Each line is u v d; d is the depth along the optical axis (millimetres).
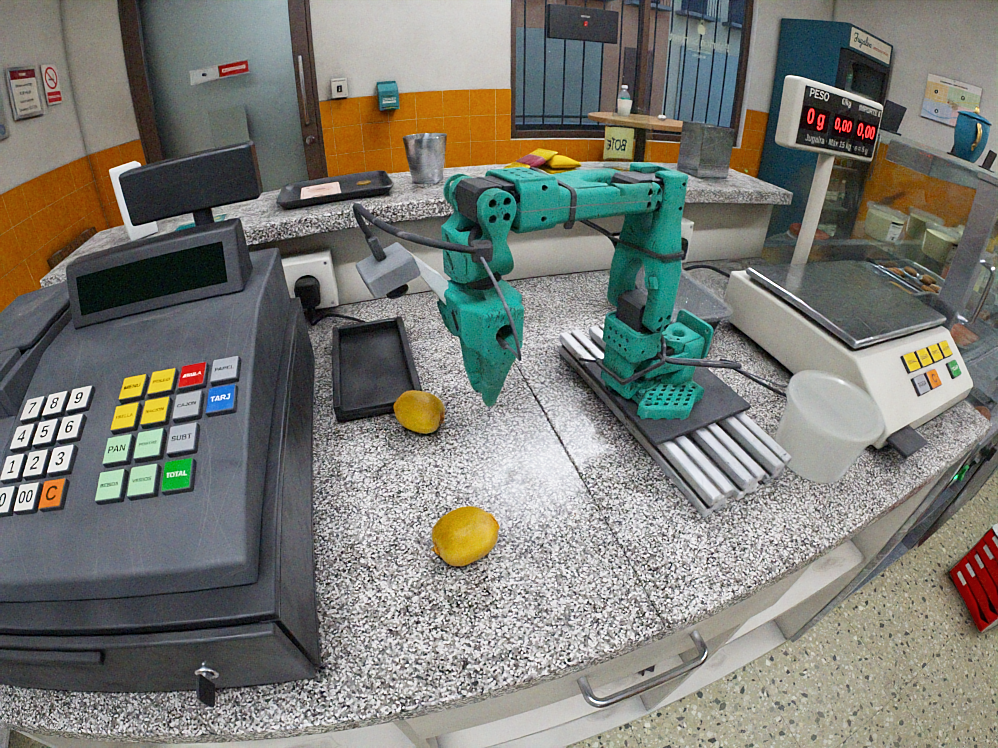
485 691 286
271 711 262
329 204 657
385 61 2031
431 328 688
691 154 877
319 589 350
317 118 2101
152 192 377
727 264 910
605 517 411
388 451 483
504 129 2411
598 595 346
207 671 231
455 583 359
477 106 2294
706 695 971
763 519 395
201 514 250
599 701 349
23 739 673
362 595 347
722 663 940
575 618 331
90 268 354
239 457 279
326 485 443
